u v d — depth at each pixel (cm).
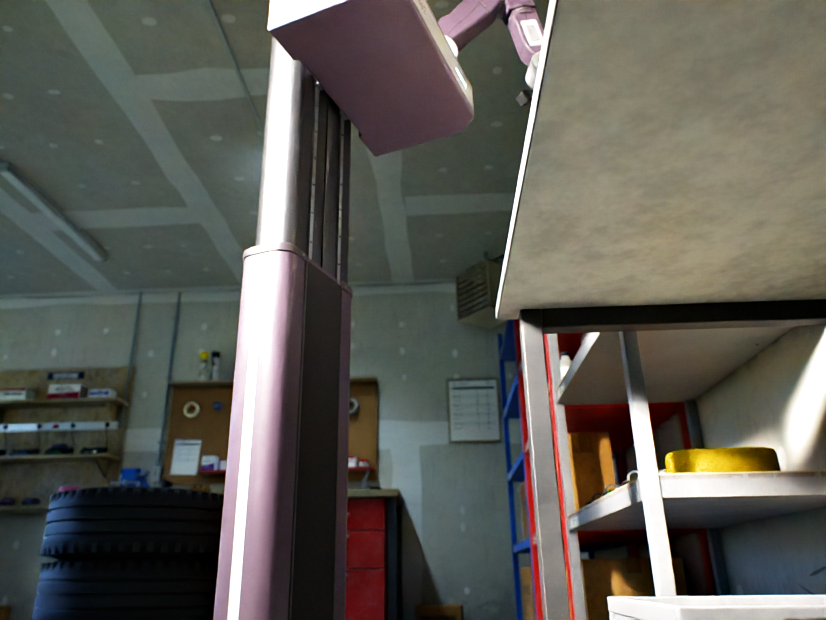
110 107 340.2
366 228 459.9
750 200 93.4
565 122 76.9
